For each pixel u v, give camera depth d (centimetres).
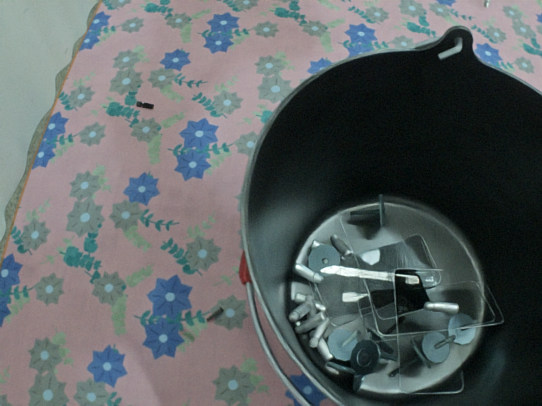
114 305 50.7
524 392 32.8
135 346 48.8
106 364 47.7
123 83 65.0
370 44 69.7
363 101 43.0
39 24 57.2
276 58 67.6
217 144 60.6
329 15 72.5
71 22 65.9
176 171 58.6
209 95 64.2
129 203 56.5
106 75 65.8
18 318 49.3
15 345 47.9
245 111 63.0
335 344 47.8
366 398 45.7
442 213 55.8
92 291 51.3
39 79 58.3
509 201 46.6
